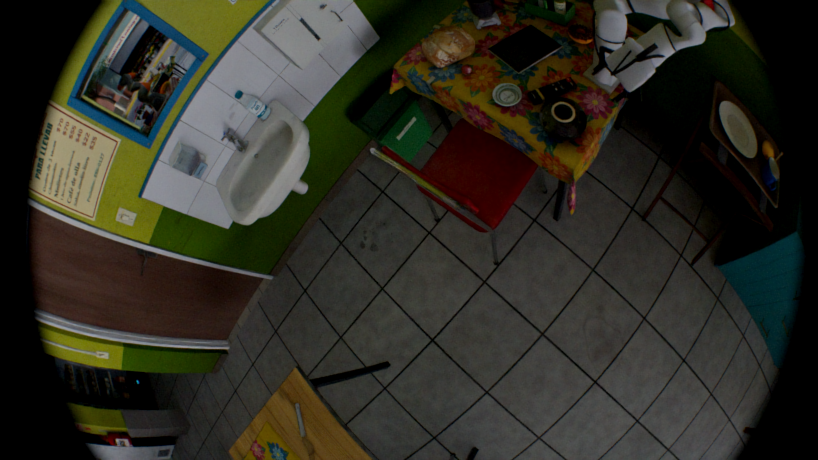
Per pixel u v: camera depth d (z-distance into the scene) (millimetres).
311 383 974
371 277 1805
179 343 1669
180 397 2350
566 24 906
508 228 1593
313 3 944
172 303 1519
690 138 867
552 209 1529
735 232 934
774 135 434
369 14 1285
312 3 941
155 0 488
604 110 807
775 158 421
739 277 846
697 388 954
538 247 1515
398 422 1546
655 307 1206
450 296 1621
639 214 1341
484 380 1454
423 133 1797
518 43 957
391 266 1777
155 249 1191
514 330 1465
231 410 2009
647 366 1146
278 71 1178
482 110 959
